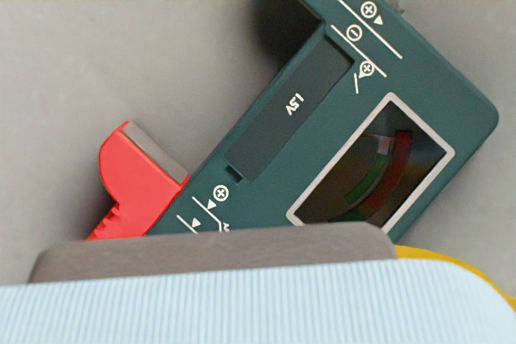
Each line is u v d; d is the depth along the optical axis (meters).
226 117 0.339
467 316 0.085
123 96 0.339
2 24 0.338
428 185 0.316
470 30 0.334
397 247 0.269
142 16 0.337
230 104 0.338
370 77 0.314
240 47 0.337
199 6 0.336
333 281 0.089
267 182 0.318
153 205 0.322
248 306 0.087
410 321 0.084
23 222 0.344
